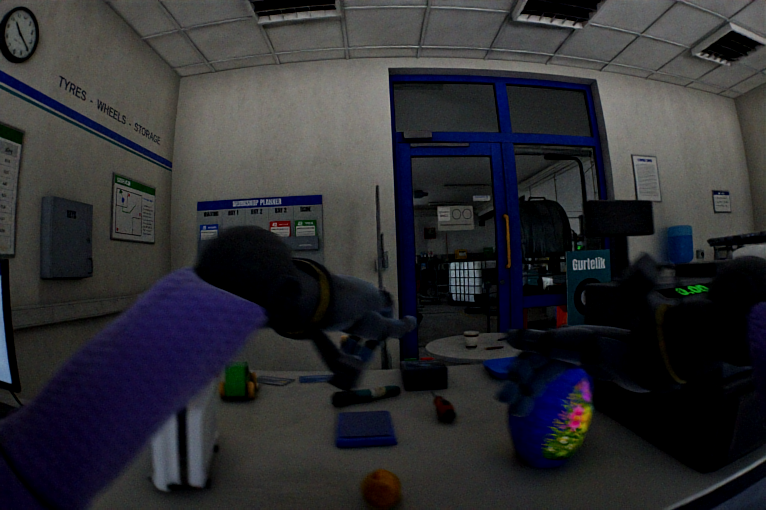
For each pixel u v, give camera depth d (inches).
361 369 10.50
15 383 26.55
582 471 14.34
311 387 31.02
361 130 131.66
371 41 121.53
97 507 11.02
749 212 130.37
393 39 120.54
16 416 5.75
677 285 7.57
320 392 29.69
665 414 14.40
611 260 134.66
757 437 10.13
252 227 10.45
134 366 7.25
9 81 51.31
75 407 6.23
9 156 54.20
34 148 62.12
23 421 5.57
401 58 133.10
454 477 15.78
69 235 71.33
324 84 132.57
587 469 14.40
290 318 10.87
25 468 4.93
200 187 130.73
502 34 115.05
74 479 5.63
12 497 4.35
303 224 127.83
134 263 105.43
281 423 23.06
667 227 129.97
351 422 22.01
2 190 52.91
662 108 132.60
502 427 20.91
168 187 128.44
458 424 22.12
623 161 131.28
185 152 131.41
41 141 64.19
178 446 13.68
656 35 100.17
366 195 130.50
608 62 124.89
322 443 20.19
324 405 26.64
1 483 4.35
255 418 23.72
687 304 8.02
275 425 22.68
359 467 17.32
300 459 18.13
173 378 7.72
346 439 19.72
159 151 120.98
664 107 132.63
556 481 14.00
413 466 17.20
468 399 26.50
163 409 7.53
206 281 9.53
